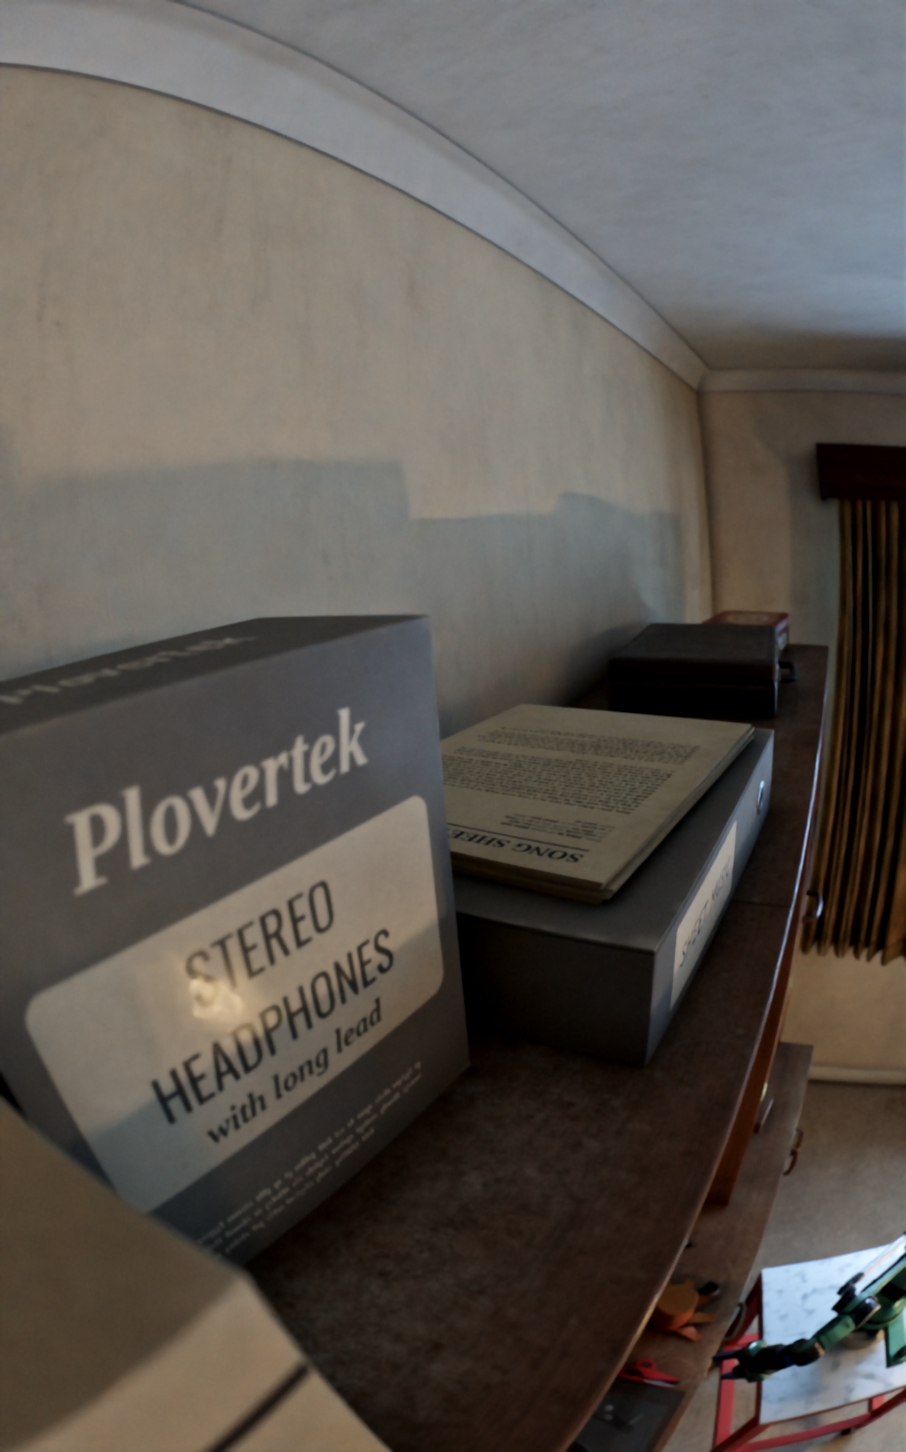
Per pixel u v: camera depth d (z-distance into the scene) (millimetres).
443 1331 179
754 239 849
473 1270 210
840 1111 2065
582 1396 142
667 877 370
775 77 386
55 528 370
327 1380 153
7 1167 80
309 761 237
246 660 213
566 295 1036
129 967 179
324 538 591
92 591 400
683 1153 261
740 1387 1022
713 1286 886
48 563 369
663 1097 300
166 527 447
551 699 1029
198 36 303
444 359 732
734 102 457
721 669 908
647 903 346
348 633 251
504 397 859
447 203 693
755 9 275
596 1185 251
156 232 385
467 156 627
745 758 539
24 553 353
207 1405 55
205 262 432
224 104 390
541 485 967
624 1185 248
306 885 239
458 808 456
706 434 1986
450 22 353
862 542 1742
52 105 263
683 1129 276
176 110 358
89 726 168
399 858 281
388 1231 233
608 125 549
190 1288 65
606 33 363
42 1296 55
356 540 629
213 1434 53
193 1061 197
